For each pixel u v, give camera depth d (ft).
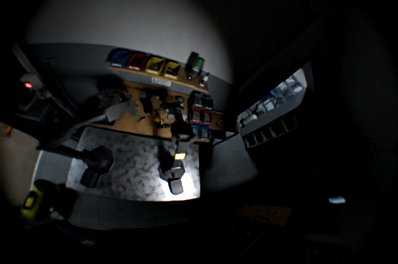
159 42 1.544
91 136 1.279
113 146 1.519
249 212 3.843
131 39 1.275
